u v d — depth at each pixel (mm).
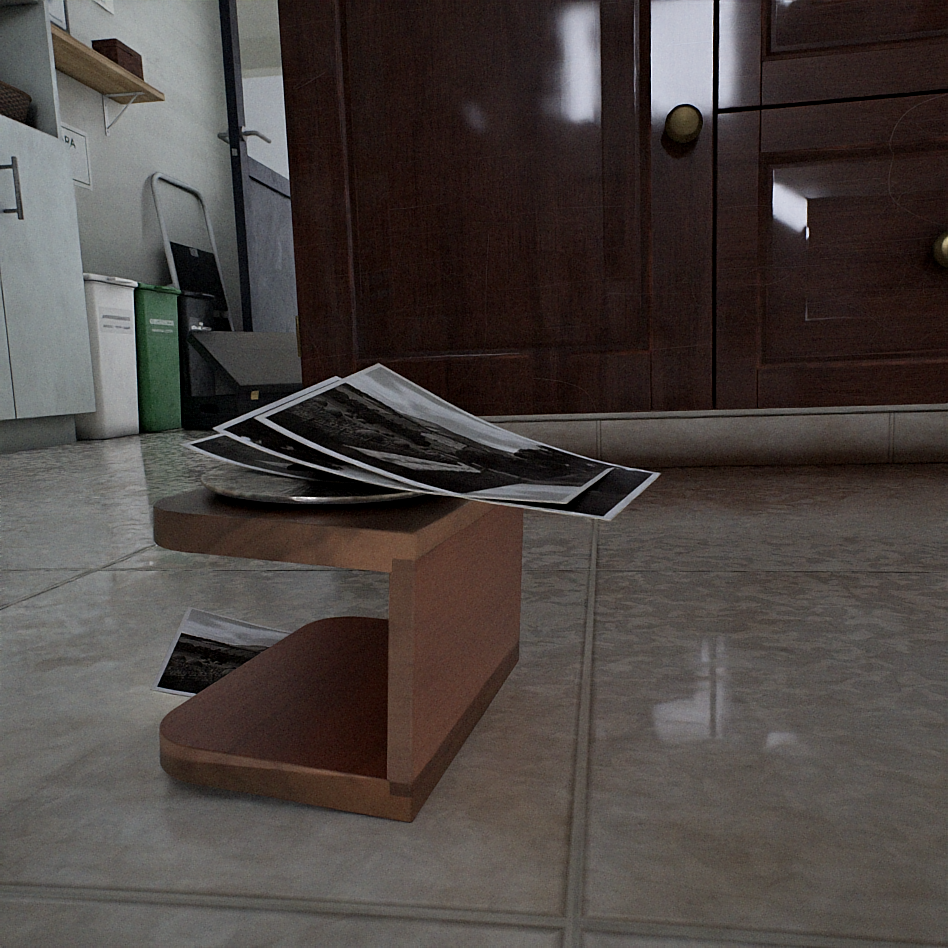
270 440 321
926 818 293
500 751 353
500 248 852
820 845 279
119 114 2837
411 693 293
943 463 1223
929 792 311
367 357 890
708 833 288
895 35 781
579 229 839
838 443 1250
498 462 333
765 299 826
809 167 806
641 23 810
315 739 330
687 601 564
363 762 313
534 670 446
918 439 1233
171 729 336
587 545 750
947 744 348
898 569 631
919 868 265
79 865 283
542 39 821
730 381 835
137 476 1416
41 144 2059
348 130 863
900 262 799
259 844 291
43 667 480
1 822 313
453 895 259
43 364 2047
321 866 276
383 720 348
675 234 824
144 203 3073
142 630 543
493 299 860
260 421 313
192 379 2821
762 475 1163
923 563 646
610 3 810
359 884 266
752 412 1271
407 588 288
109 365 2352
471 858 277
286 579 664
